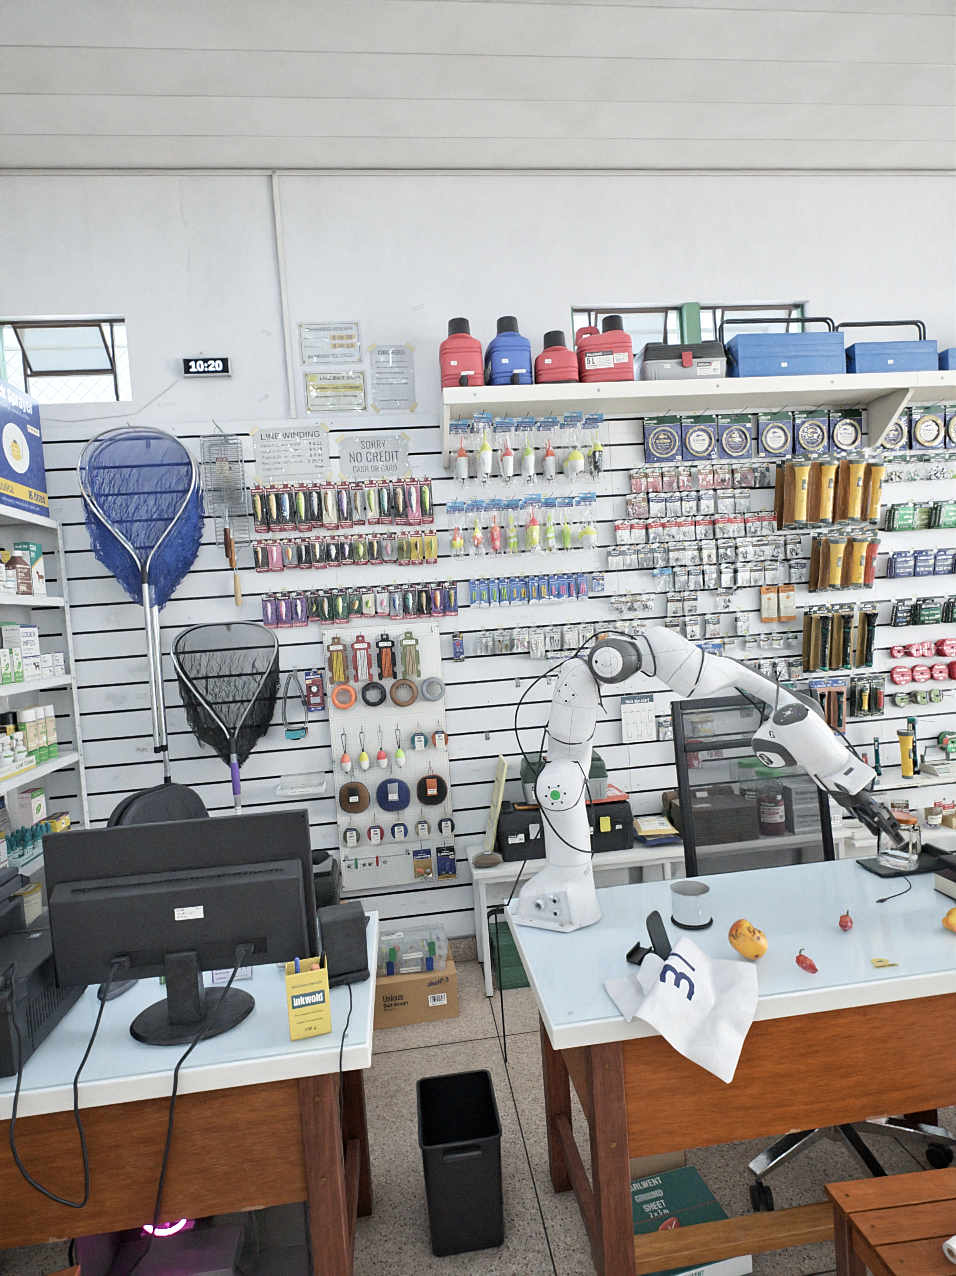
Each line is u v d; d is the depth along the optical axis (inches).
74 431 108.34
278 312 112.07
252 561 112.00
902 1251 43.18
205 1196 48.25
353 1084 68.29
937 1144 70.23
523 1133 78.37
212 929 52.00
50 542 108.42
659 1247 56.71
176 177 109.69
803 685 123.50
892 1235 44.31
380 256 113.65
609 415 118.01
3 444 94.86
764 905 66.02
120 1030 52.65
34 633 99.15
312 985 49.62
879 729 125.43
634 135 109.13
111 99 94.36
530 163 114.18
